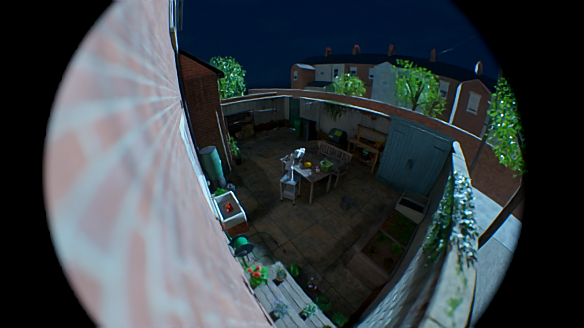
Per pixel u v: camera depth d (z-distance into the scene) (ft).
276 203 11.995
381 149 13.666
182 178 2.267
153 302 0.321
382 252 6.066
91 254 0.168
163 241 0.717
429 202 7.268
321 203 11.813
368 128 14.802
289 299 4.428
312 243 8.865
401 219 7.574
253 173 15.710
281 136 24.762
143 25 0.784
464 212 2.271
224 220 8.063
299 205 11.743
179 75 8.610
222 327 0.725
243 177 15.144
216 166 12.152
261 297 3.872
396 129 10.471
